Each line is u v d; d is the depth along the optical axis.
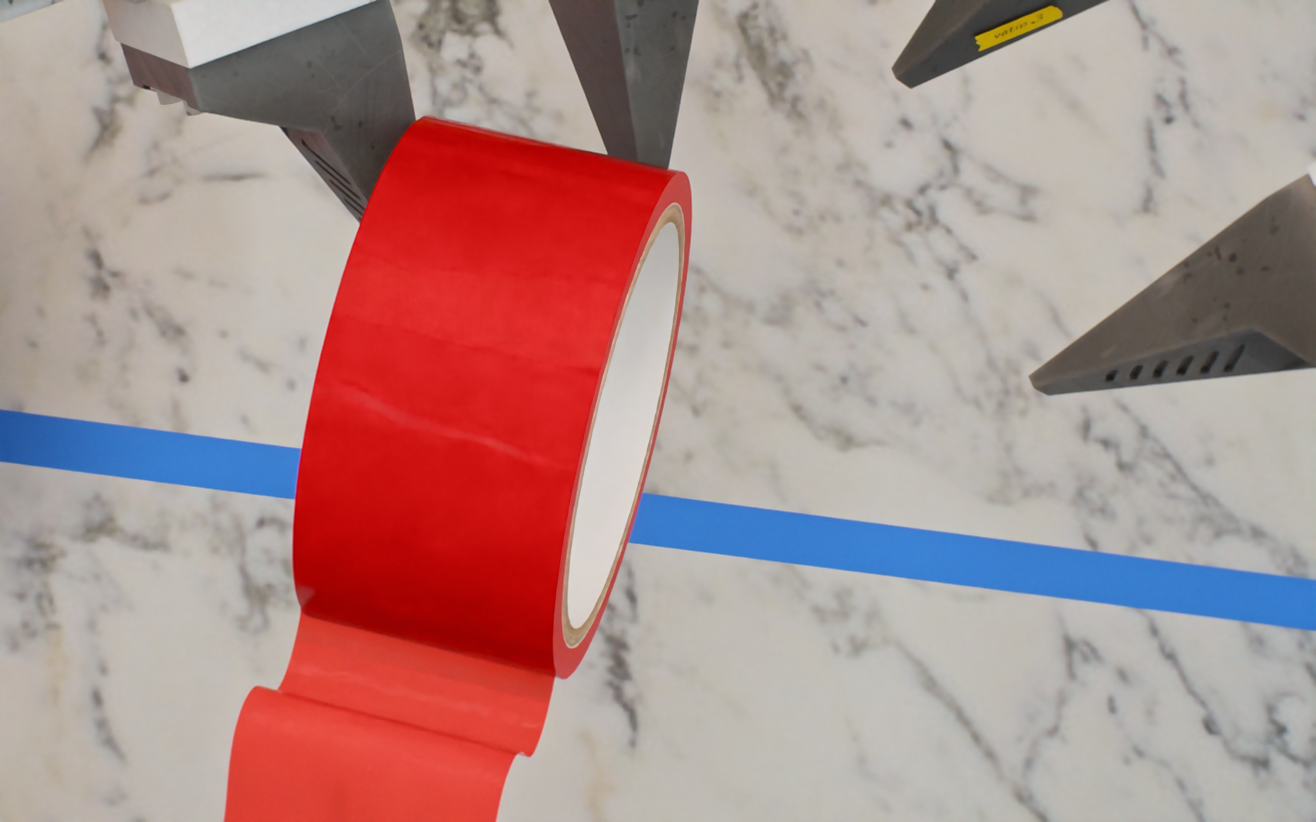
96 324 0.970
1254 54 1.057
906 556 0.968
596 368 0.618
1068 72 1.046
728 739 0.937
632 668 0.943
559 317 0.622
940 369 0.996
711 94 1.028
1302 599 0.976
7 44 1.007
